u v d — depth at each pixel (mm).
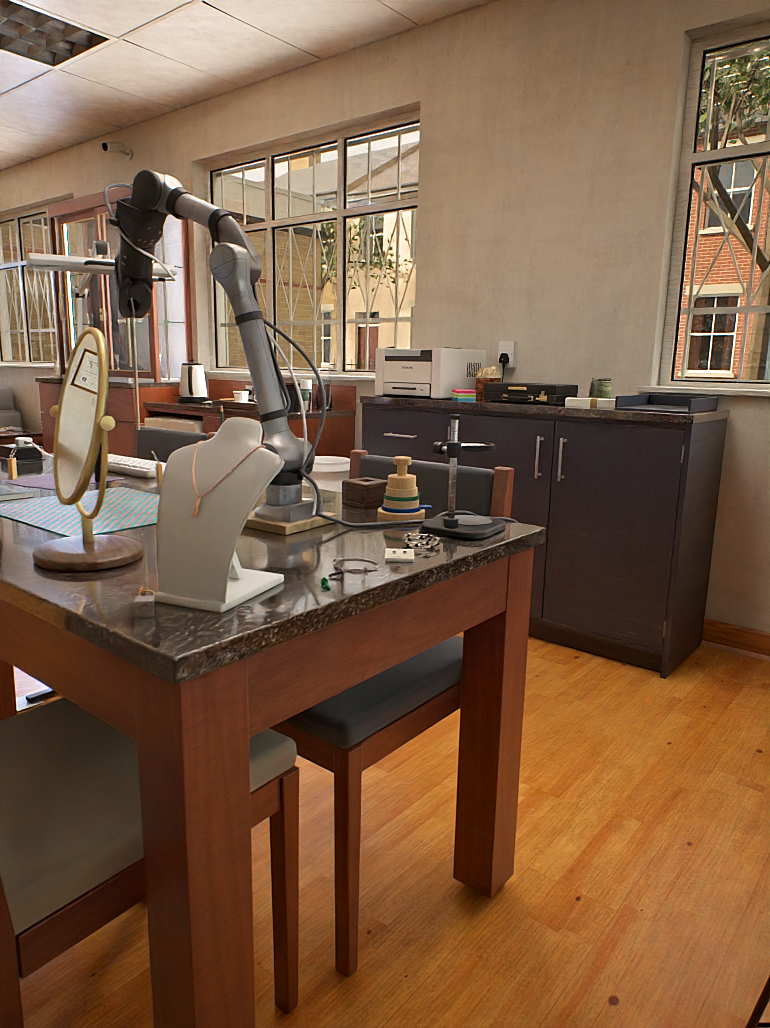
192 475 874
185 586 854
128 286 1443
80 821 884
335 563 1053
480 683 1335
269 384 1255
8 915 748
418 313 3390
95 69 3696
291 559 1070
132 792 945
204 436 2027
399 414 2999
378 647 997
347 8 3008
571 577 2608
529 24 2848
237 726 808
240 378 4270
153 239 1359
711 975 1252
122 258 1407
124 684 814
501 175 3019
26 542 1139
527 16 2849
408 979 1233
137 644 750
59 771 990
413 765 1890
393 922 1358
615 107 2688
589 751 1975
